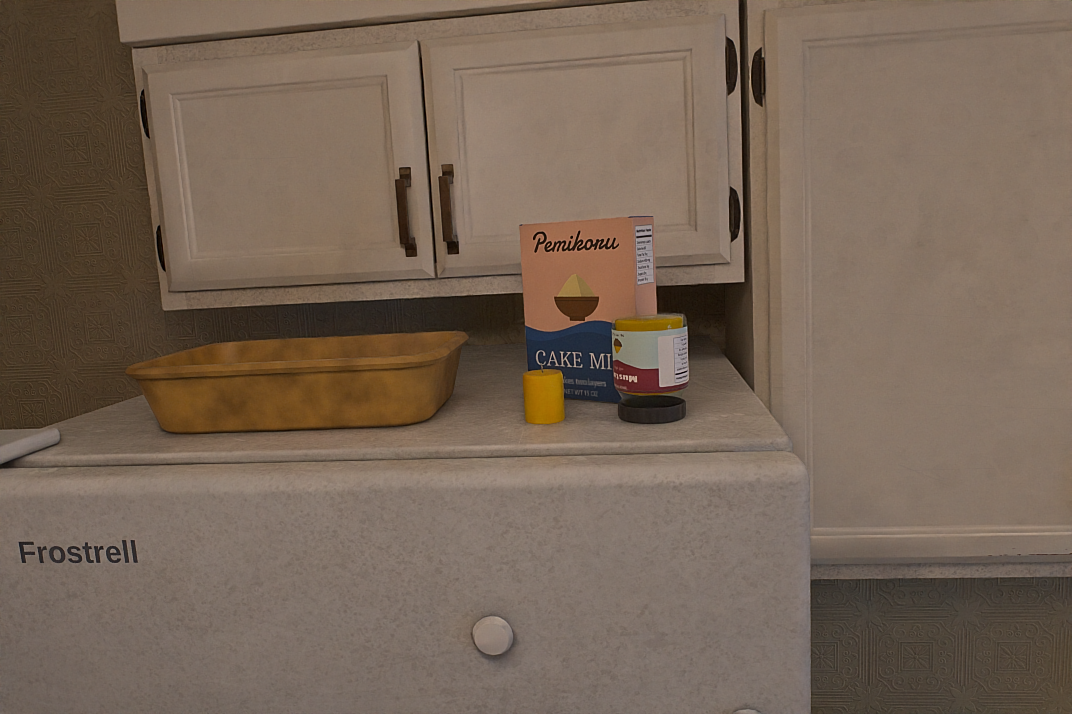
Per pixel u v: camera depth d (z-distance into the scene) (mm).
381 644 620
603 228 772
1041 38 916
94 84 1382
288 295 1081
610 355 789
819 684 1397
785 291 985
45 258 1442
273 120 1033
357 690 629
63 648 654
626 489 579
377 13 987
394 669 622
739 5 1023
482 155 1009
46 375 1477
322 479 609
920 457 1004
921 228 962
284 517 613
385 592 613
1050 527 996
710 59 954
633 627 594
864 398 1001
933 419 995
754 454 596
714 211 980
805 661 585
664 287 1323
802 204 967
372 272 1042
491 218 1020
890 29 926
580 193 1002
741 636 586
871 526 1024
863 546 1022
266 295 1085
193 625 637
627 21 978
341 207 1040
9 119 1410
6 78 1399
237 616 631
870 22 927
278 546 617
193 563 628
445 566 604
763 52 966
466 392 902
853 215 969
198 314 1424
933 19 919
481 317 1366
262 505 614
